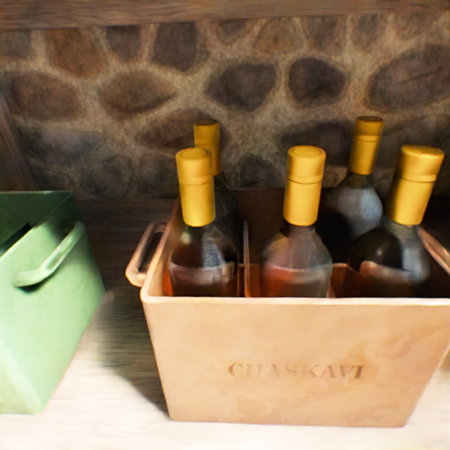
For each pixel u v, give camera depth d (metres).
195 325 0.251
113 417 0.348
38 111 0.756
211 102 0.734
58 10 0.596
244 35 0.661
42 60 0.703
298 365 0.273
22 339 0.319
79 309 0.435
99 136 0.789
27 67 0.714
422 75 0.670
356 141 0.316
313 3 0.571
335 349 0.259
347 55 0.669
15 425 0.343
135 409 0.355
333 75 0.682
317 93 0.706
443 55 0.655
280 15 0.583
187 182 0.229
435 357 0.258
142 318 0.474
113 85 0.718
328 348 0.259
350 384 0.284
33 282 0.306
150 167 0.818
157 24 0.655
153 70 0.703
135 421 0.343
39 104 0.744
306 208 0.234
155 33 0.663
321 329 0.247
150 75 0.707
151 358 0.413
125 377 0.390
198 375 0.288
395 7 0.567
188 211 0.243
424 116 0.725
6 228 0.465
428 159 0.210
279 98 0.723
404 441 0.316
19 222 0.458
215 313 0.243
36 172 0.848
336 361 0.267
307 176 0.221
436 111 0.717
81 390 0.377
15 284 0.306
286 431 0.329
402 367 0.267
